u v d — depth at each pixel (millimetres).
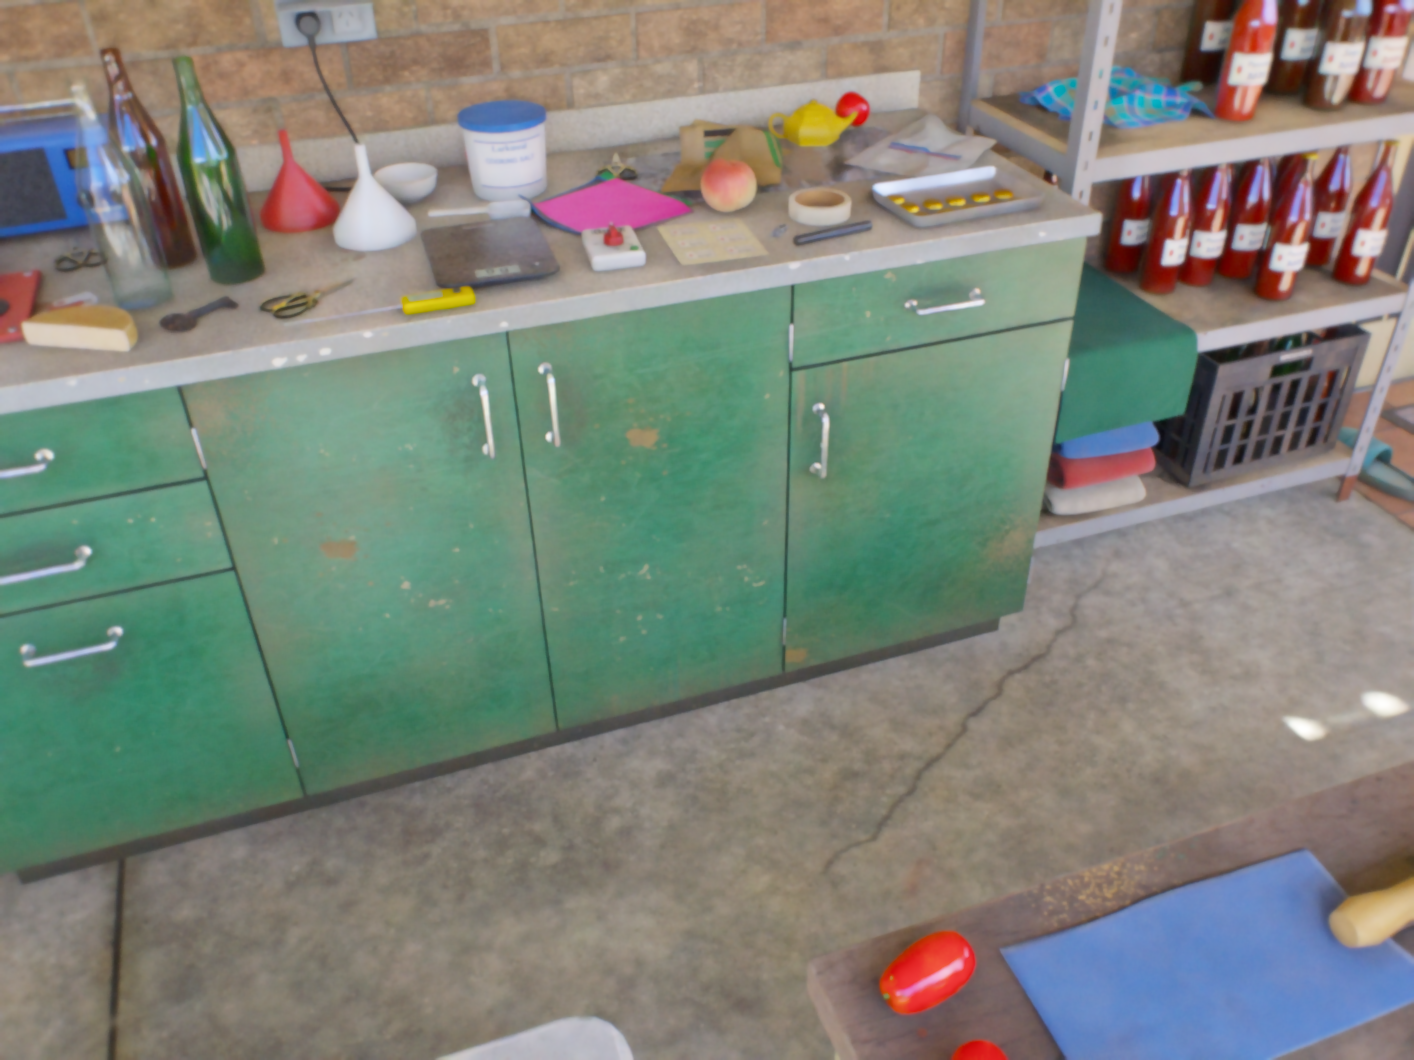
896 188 1905
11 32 1757
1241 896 975
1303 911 964
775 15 2126
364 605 1795
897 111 2281
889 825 2024
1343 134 2196
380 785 2093
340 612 1787
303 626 1779
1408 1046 871
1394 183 2849
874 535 2073
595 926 1868
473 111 1896
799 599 2095
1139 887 989
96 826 1849
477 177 1906
